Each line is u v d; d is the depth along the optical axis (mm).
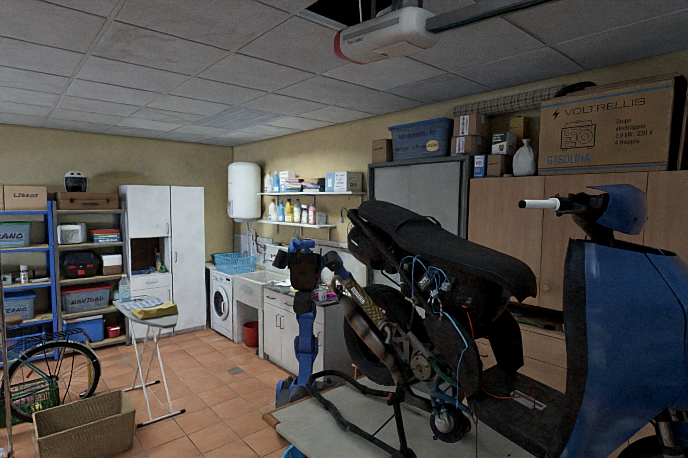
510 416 1308
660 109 1919
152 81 2803
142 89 3011
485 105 2894
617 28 1882
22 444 2981
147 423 3250
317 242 4671
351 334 2028
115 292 4946
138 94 3157
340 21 2522
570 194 1122
